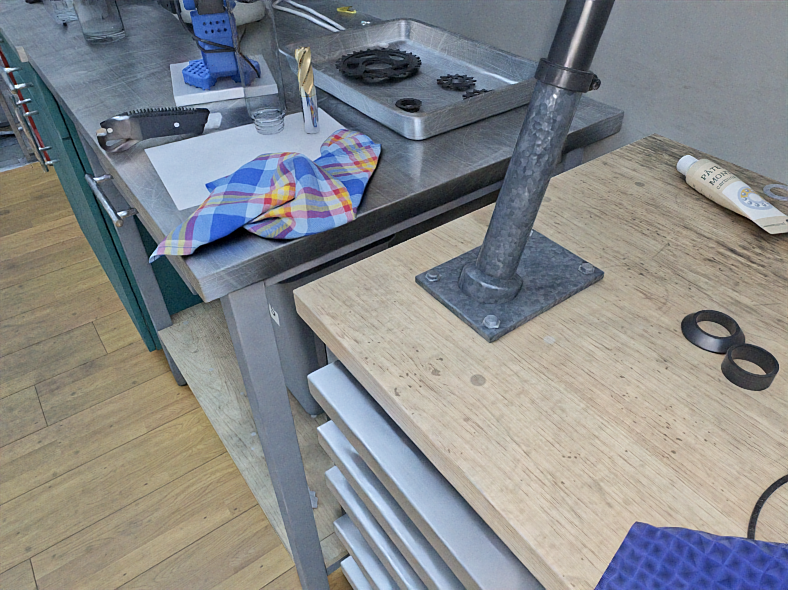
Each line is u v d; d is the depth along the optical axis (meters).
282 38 1.065
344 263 1.037
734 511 0.356
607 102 0.806
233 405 1.280
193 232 0.548
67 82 0.911
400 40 1.018
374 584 0.627
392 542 0.553
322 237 0.585
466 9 0.955
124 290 1.436
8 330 1.804
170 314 1.548
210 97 0.833
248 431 1.225
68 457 1.444
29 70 1.148
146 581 1.208
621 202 0.631
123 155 0.713
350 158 0.678
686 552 0.323
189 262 0.542
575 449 0.392
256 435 1.217
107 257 1.456
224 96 0.839
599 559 0.335
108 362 1.691
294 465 0.806
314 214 0.559
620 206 0.625
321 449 1.188
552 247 0.556
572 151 0.816
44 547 1.268
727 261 0.548
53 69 0.958
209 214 0.559
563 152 0.753
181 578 1.211
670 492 0.366
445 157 0.694
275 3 1.232
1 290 1.957
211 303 1.546
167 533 1.288
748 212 0.575
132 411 1.551
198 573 1.219
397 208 0.627
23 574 1.224
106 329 1.800
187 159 0.701
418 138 0.724
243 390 1.312
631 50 0.747
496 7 0.901
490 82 0.867
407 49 0.991
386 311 0.502
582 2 0.396
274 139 0.739
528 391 0.431
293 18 1.165
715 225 0.594
